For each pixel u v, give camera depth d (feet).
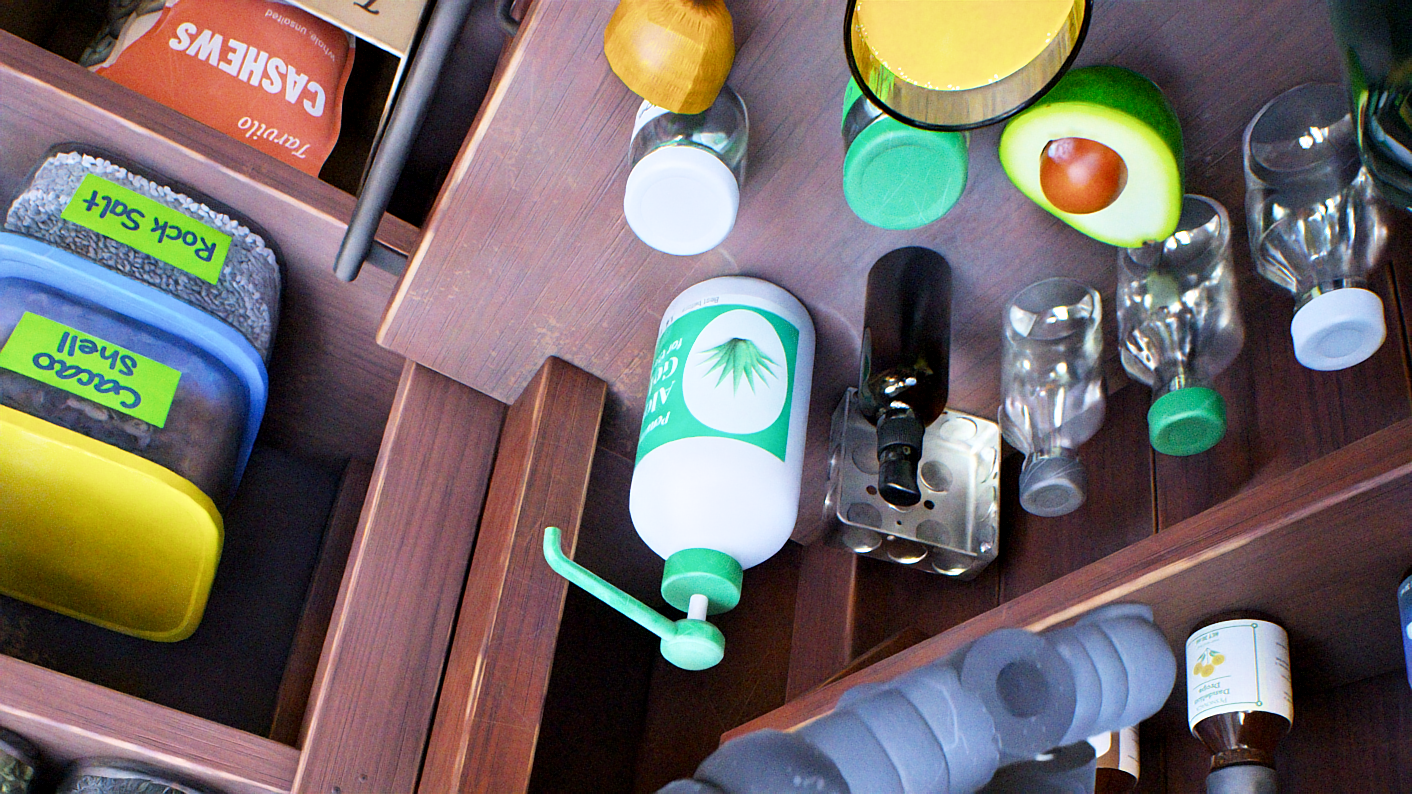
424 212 3.507
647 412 1.833
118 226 2.065
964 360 1.908
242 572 2.983
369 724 1.992
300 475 3.130
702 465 1.684
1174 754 1.572
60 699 1.774
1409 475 0.964
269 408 2.913
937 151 1.314
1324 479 1.038
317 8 2.375
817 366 1.999
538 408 2.052
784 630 2.844
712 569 1.705
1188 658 1.278
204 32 2.386
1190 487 1.681
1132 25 1.281
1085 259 1.643
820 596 2.442
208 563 2.266
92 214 2.045
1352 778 1.309
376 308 2.464
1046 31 0.954
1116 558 1.272
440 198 1.800
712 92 1.349
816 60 1.420
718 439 1.691
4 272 2.016
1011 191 1.555
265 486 3.071
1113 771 1.406
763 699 2.839
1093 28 1.296
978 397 1.991
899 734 0.337
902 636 2.143
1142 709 0.367
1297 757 1.388
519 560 1.951
